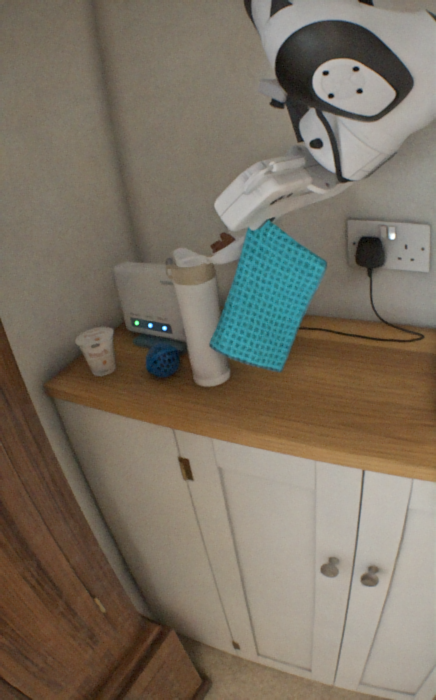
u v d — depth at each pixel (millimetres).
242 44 683
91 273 904
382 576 676
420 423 587
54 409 859
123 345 896
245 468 683
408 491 564
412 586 670
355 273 820
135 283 830
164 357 753
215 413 674
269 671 1143
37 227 763
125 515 943
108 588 748
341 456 570
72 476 920
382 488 581
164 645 871
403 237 735
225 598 954
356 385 684
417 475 529
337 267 831
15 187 703
